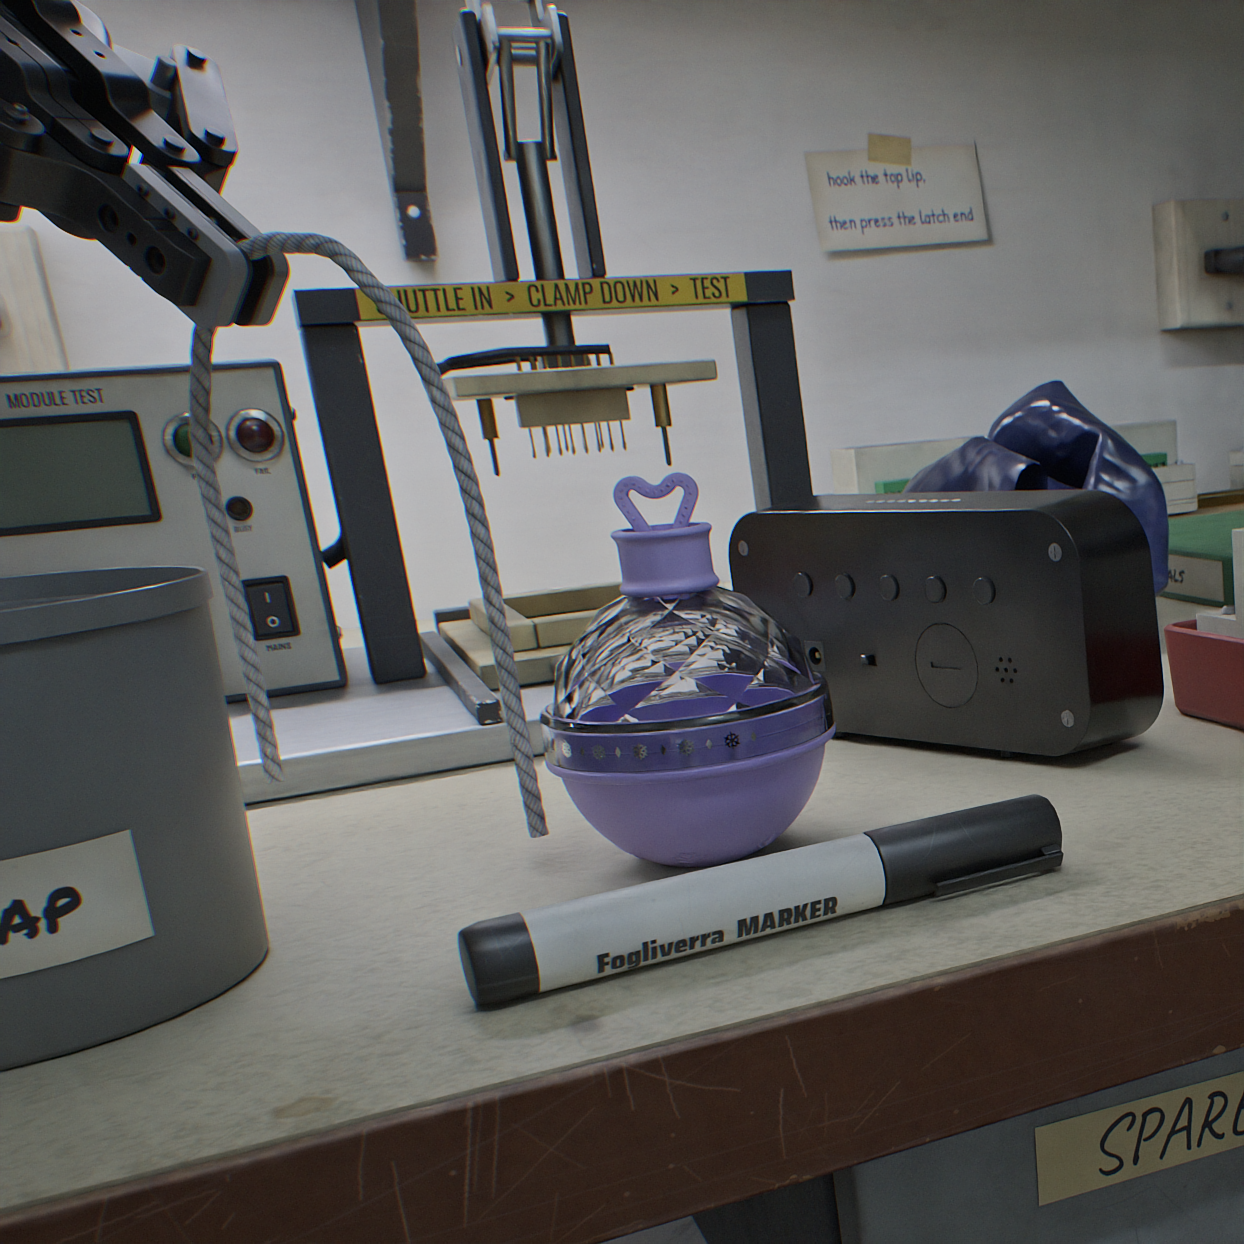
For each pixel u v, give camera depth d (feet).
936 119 3.317
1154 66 3.521
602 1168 0.923
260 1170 0.833
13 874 0.939
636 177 3.066
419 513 3.020
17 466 1.812
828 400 3.345
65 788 0.951
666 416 2.044
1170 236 3.551
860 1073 0.990
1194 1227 1.270
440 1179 0.880
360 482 1.961
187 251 1.240
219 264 1.254
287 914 1.239
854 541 1.599
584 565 3.186
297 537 1.963
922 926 1.100
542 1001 1.014
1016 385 3.539
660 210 3.101
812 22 3.155
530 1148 0.900
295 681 1.998
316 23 2.763
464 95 1.981
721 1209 1.613
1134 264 3.608
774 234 3.214
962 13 3.293
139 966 1.005
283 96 2.765
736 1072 0.950
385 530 1.987
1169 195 3.611
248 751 1.658
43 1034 0.970
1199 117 3.602
